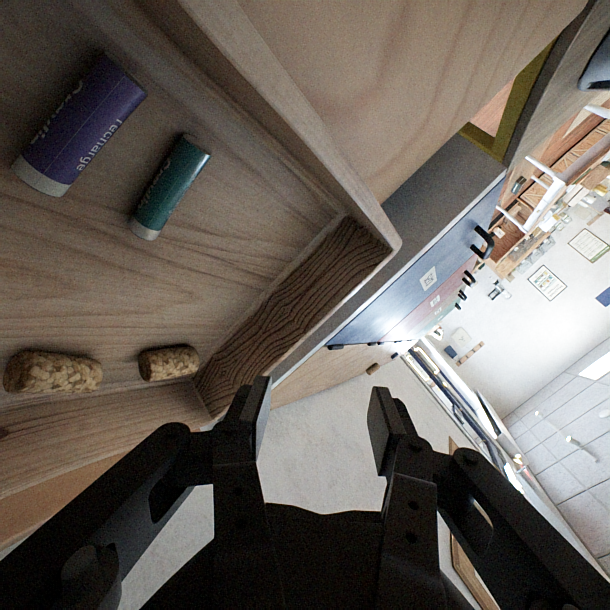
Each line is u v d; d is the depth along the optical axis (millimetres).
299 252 240
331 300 235
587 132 4823
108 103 76
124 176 109
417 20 139
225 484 68
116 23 74
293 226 209
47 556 52
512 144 393
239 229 178
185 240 157
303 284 246
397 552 55
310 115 82
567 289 5073
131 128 97
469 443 1595
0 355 131
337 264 235
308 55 123
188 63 90
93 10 71
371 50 139
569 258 5120
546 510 2140
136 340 194
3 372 140
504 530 68
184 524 257
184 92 98
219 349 276
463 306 5898
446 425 1478
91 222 113
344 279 232
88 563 52
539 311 5245
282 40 111
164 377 209
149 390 243
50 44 71
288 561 56
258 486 69
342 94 152
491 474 82
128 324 177
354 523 66
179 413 252
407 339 1050
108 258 132
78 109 74
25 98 75
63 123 75
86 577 52
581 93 374
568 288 5068
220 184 143
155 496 84
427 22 144
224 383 272
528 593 62
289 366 344
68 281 126
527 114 335
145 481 70
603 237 4918
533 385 5109
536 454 3414
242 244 190
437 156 303
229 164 137
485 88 226
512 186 3517
